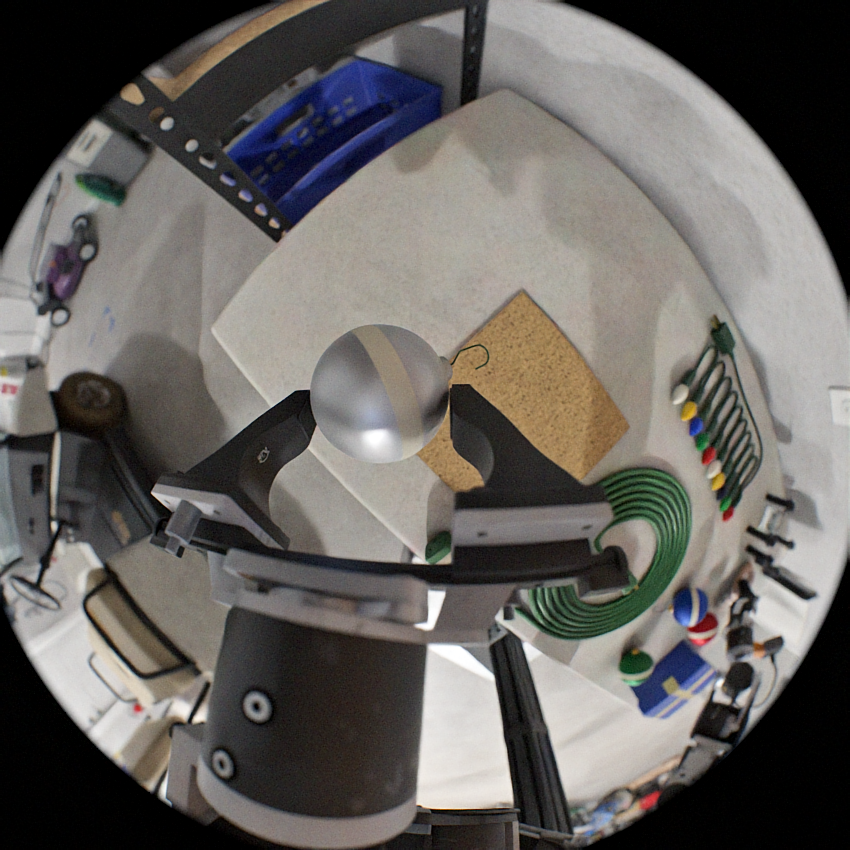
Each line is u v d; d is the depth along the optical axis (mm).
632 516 281
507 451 92
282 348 291
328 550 1136
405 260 270
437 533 306
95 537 999
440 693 1239
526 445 93
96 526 980
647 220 235
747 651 165
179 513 70
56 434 619
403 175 254
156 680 517
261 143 339
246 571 56
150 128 81
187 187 946
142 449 1165
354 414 105
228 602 64
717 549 285
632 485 278
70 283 972
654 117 129
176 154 123
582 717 1250
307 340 288
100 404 990
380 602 55
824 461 153
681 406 266
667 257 240
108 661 599
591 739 1314
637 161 207
